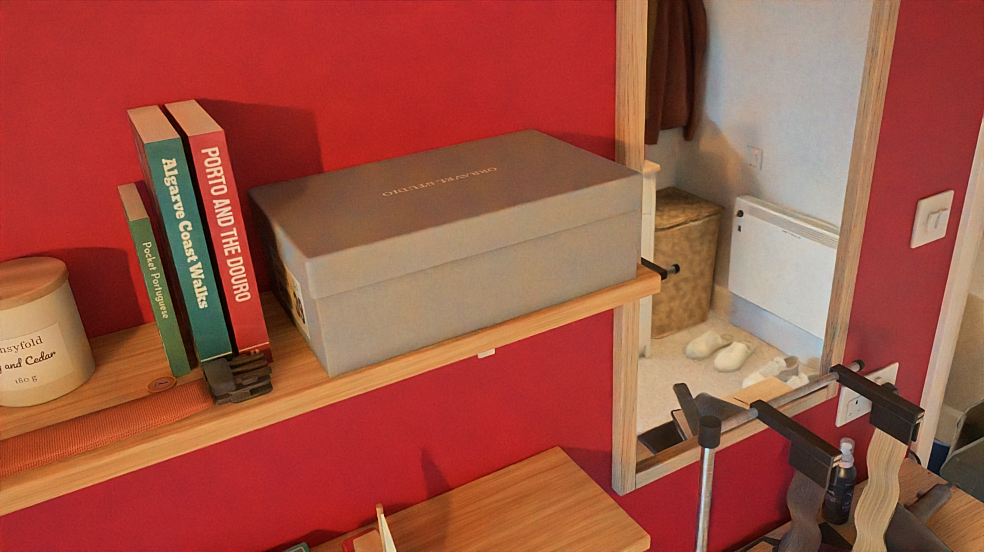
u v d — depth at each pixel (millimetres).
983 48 1213
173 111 632
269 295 769
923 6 1108
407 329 646
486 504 970
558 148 791
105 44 635
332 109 746
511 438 1021
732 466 1292
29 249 662
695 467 1242
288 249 621
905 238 1297
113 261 699
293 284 659
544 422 1040
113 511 786
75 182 661
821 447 859
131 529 803
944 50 1168
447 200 674
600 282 732
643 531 914
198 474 818
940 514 1389
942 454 2088
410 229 620
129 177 680
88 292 698
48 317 601
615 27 869
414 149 803
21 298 580
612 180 694
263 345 646
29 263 632
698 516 956
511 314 694
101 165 666
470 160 772
